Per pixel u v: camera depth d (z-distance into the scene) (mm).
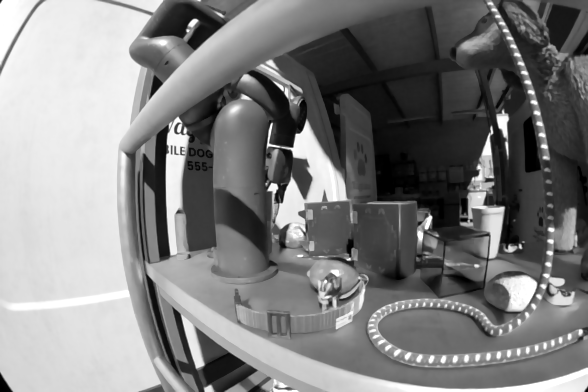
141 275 358
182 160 733
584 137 109
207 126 437
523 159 1679
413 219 319
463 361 99
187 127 424
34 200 295
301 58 2949
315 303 259
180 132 737
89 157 455
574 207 184
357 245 388
